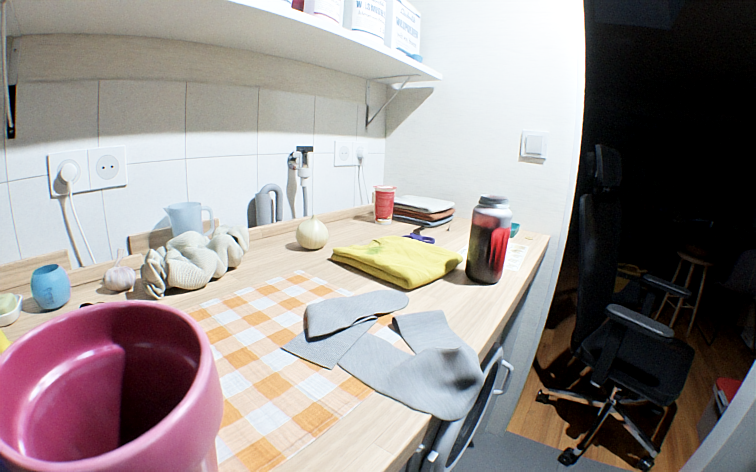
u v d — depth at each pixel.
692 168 4.715
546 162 0.864
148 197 0.563
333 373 0.303
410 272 0.503
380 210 0.902
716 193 3.629
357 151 1.079
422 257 0.603
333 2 0.594
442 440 0.595
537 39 0.785
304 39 0.615
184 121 0.592
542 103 0.830
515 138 0.908
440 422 0.656
